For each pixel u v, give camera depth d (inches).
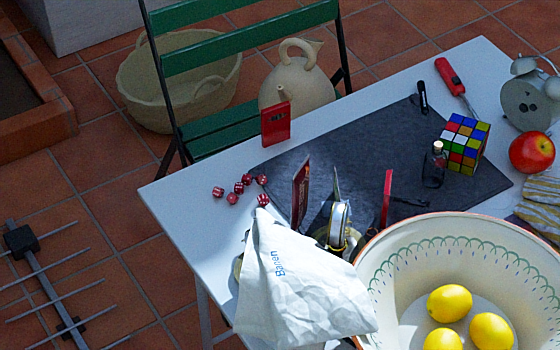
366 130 72.29
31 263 98.60
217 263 64.39
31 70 112.65
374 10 126.46
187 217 67.02
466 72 76.65
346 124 72.72
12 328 94.55
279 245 58.50
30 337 93.85
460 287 60.16
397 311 60.79
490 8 126.46
